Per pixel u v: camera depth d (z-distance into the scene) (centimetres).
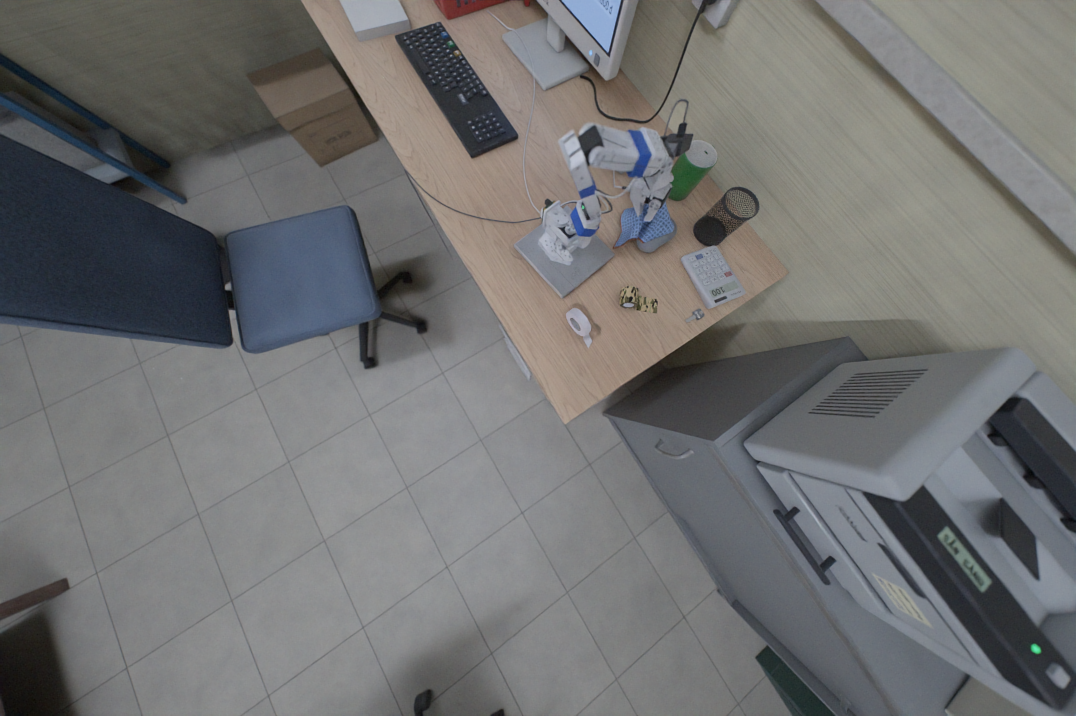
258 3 109.7
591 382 51.8
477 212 57.6
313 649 98.7
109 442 107.5
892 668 44.5
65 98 103.2
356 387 118.9
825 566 42.8
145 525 102.7
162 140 127.0
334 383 118.6
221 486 107.2
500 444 118.5
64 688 91.5
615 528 114.9
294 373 118.2
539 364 51.7
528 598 107.2
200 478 107.3
